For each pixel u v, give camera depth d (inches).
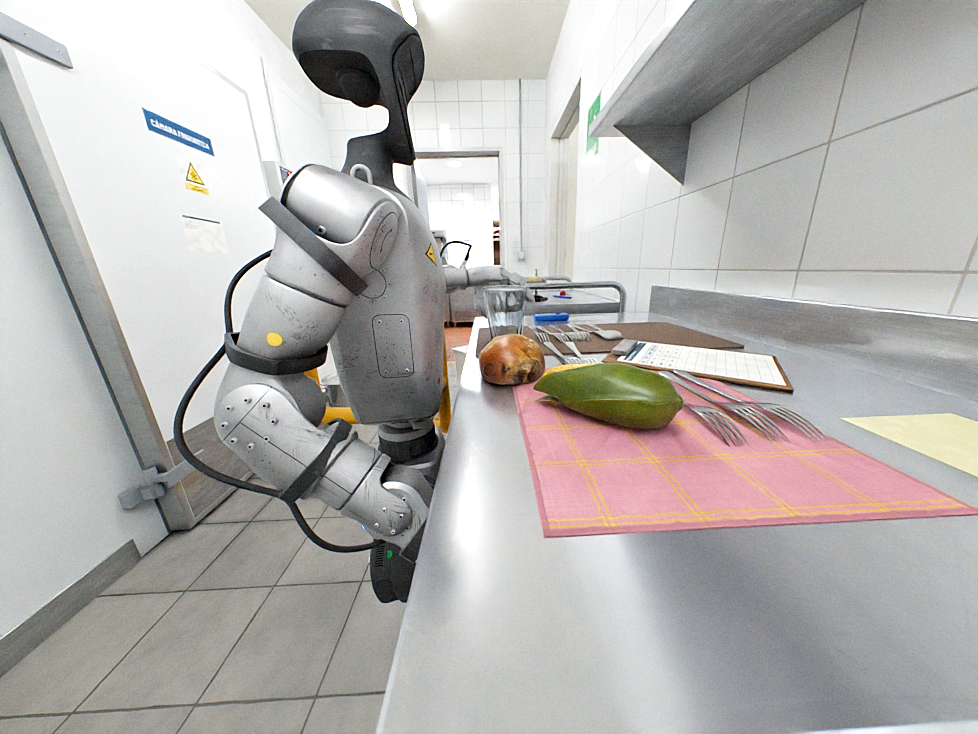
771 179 23.90
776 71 23.18
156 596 40.77
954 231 14.67
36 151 34.92
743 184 26.50
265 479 9.96
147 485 46.45
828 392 14.98
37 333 36.61
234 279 11.29
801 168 21.62
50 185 35.91
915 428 11.61
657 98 27.36
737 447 10.72
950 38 14.57
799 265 22.00
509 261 121.13
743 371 17.41
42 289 37.16
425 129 107.53
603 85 55.88
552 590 6.21
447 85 104.16
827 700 4.55
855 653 5.09
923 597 5.89
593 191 62.97
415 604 6.02
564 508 8.24
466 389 16.61
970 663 4.92
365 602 39.31
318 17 11.91
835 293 19.78
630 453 10.55
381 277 13.02
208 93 56.53
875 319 17.16
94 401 41.64
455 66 96.62
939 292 15.23
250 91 71.89
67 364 39.11
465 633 5.52
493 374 16.51
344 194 9.64
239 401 9.58
